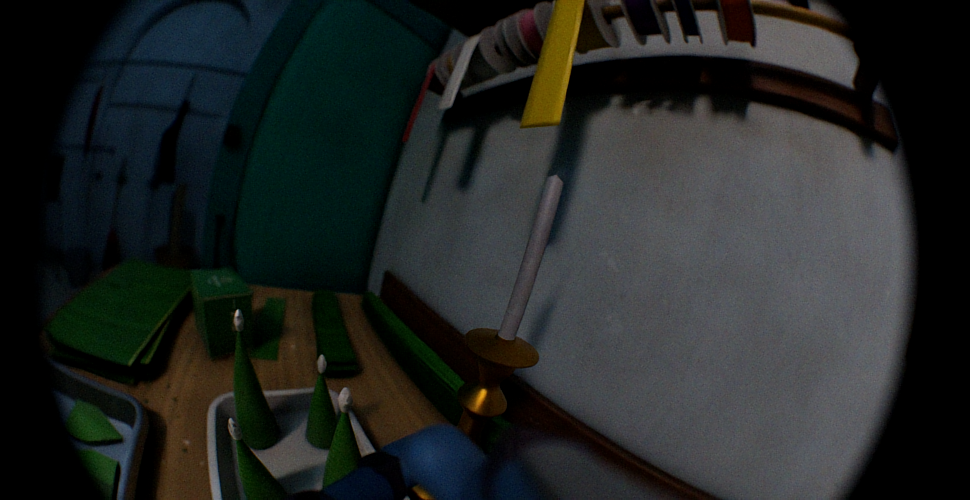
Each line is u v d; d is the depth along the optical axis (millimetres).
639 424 170
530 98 175
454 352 355
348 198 608
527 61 254
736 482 75
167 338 146
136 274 152
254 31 908
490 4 362
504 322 152
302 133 448
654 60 172
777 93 74
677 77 156
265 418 132
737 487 71
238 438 71
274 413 168
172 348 143
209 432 92
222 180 334
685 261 169
